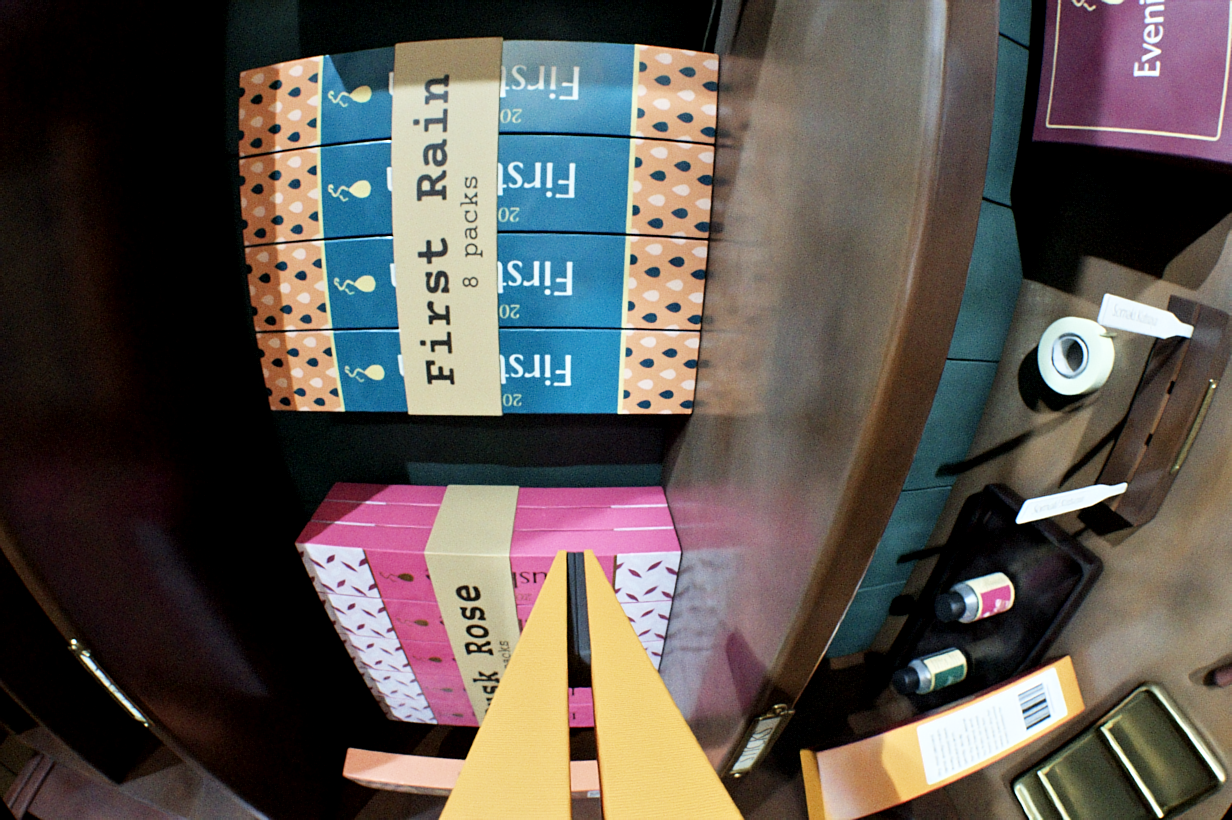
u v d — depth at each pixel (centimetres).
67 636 10.5
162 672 14.8
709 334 20.8
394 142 17.4
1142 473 16.9
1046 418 26.9
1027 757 22.4
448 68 16.5
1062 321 23.9
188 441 19.5
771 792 32.4
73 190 10.7
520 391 22.3
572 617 7.5
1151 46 11.2
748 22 14.0
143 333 16.1
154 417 17.0
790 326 12.8
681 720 5.1
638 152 18.8
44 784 18.3
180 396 18.9
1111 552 20.2
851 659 46.1
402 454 29.6
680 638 24.8
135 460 15.5
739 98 15.7
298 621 29.0
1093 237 21.7
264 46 17.9
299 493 30.2
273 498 27.8
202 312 20.5
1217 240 12.9
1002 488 29.8
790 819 29.7
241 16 16.8
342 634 26.5
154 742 26.2
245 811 24.2
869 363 9.1
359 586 24.5
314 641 30.8
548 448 30.5
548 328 21.4
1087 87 15.9
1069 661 21.4
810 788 18.9
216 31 16.6
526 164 18.5
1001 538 29.9
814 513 11.3
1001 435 31.4
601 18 20.1
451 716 31.9
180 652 16.5
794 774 33.8
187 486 19.2
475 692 30.1
